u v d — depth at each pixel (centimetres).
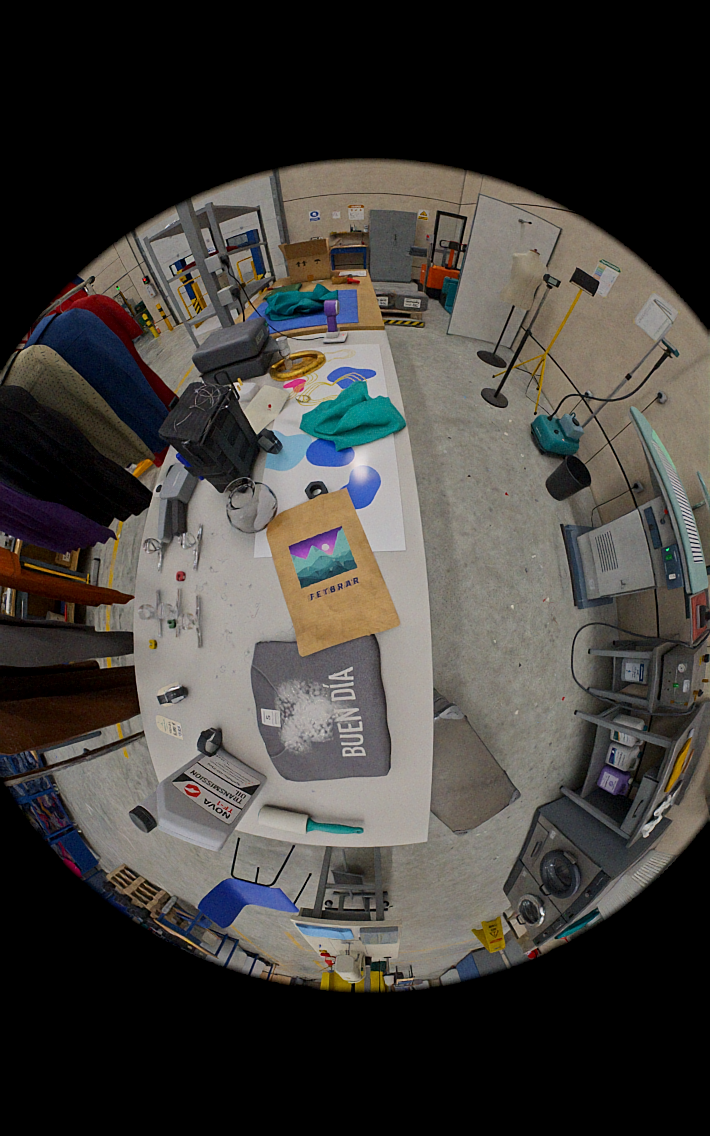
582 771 104.2
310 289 78.9
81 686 31.7
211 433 31.0
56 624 34.0
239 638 41.2
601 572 110.4
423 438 154.4
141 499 50.0
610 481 125.4
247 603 42.5
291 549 44.3
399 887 84.8
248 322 42.8
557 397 156.4
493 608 131.6
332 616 41.7
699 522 49.0
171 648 40.4
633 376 62.5
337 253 174.2
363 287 77.8
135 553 138.1
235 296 37.4
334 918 33.0
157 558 44.2
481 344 191.7
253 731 37.7
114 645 36.4
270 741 36.2
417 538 45.0
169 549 44.6
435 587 134.0
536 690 121.2
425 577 43.6
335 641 38.2
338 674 37.5
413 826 33.2
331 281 83.3
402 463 48.3
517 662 125.1
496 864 86.7
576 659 124.2
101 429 31.5
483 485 147.3
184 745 36.0
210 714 38.0
